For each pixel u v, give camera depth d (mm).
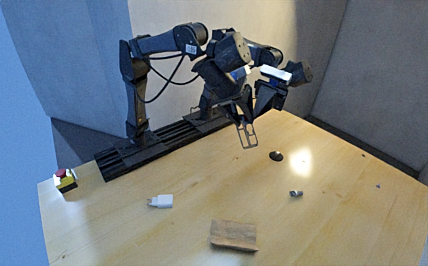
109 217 644
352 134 2238
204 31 445
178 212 668
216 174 808
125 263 530
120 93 1451
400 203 676
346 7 1783
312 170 827
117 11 865
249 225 614
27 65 2039
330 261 531
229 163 859
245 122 539
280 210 675
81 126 2339
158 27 862
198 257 551
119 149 838
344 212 661
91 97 1949
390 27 1552
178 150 923
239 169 831
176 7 861
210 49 422
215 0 955
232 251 565
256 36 1262
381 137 1979
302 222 637
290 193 726
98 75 1730
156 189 743
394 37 1559
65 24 1514
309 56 1822
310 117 2562
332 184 764
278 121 1131
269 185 764
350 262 524
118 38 999
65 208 661
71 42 1609
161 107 1104
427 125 1576
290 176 800
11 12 1641
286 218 650
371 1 1585
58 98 2181
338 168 835
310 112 2594
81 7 1369
